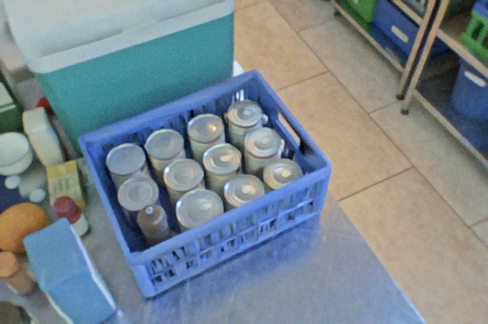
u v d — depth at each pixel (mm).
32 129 987
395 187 2095
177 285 910
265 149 954
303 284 907
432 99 2162
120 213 992
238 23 2796
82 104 985
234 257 942
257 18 2820
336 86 2473
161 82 1040
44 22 840
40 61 866
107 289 828
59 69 896
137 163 938
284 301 888
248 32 2745
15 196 1036
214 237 850
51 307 889
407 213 2016
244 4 2904
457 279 1842
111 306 847
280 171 921
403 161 2179
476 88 1947
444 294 1807
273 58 2610
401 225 1983
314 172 857
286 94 2445
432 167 2156
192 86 1095
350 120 2332
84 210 1013
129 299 895
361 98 2419
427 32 2080
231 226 952
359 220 2000
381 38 2511
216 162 937
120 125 939
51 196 988
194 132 983
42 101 1161
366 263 931
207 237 835
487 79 1873
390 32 2480
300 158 972
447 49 2449
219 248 894
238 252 934
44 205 1022
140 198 889
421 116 2339
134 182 911
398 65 2395
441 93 2183
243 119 1002
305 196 912
